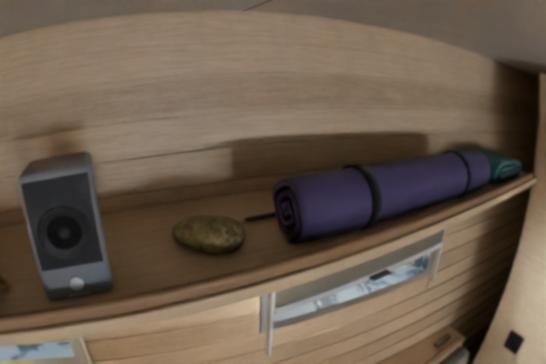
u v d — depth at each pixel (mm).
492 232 1105
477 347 1380
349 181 498
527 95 976
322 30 683
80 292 392
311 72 707
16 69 548
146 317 372
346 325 967
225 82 664
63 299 392
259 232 554
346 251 456
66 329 343
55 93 589
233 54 651
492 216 1080
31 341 331
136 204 692
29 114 582
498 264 1212
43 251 360
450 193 588
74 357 763
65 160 387
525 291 809
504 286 1337
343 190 486
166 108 651
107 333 764
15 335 323
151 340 800
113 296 401
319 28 680
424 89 797
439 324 1163
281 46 669
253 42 657
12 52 538
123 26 584
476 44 669
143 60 611
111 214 664
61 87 585
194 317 810
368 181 503
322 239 514
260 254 485
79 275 386
